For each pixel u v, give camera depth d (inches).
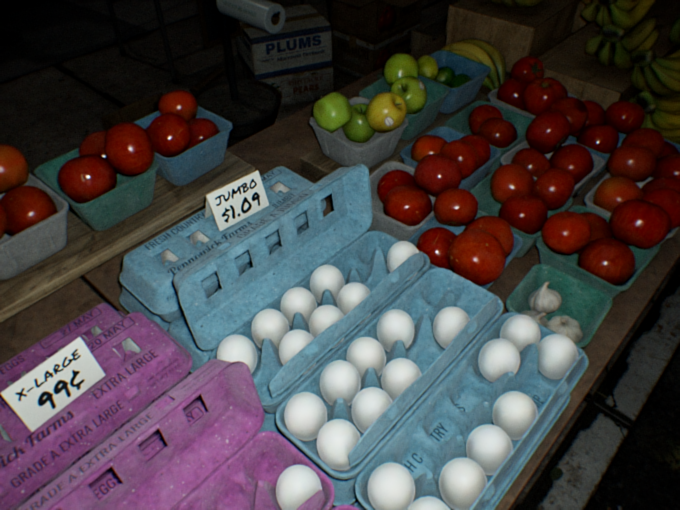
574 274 32.30
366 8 107.17
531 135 39.59
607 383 62.96
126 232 33.41
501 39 54.50
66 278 31.03
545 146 39.36
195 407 25.37
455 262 29.84
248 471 22.58
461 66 48.96
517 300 31.29
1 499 20.49
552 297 31.32
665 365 64.71
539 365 25.50
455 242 30.07
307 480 20.34
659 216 30.92
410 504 20.68
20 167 30.49
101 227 32.98
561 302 32.50
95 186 30.95
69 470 17.96
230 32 86.99
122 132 31.30
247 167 38.30
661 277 35.11
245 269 33.26
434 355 26.56
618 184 35.13
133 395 23.36
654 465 55.94
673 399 61.41
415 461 23.39
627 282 31.29
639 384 62.83
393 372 23.57
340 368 23.64
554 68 50.69
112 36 134.22
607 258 30.84
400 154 40.29
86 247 32.46
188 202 35.50
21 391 20.93
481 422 23.01
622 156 36.20
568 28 59.23
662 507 52.93
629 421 59.49
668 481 54.75
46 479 21.49
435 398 24.09
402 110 39.41
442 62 50.05
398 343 24.62
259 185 30.61
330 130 39.83
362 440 21.09
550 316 32.73
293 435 22.59
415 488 21.48
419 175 35.50
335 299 28.31
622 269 30.75
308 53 103.78
